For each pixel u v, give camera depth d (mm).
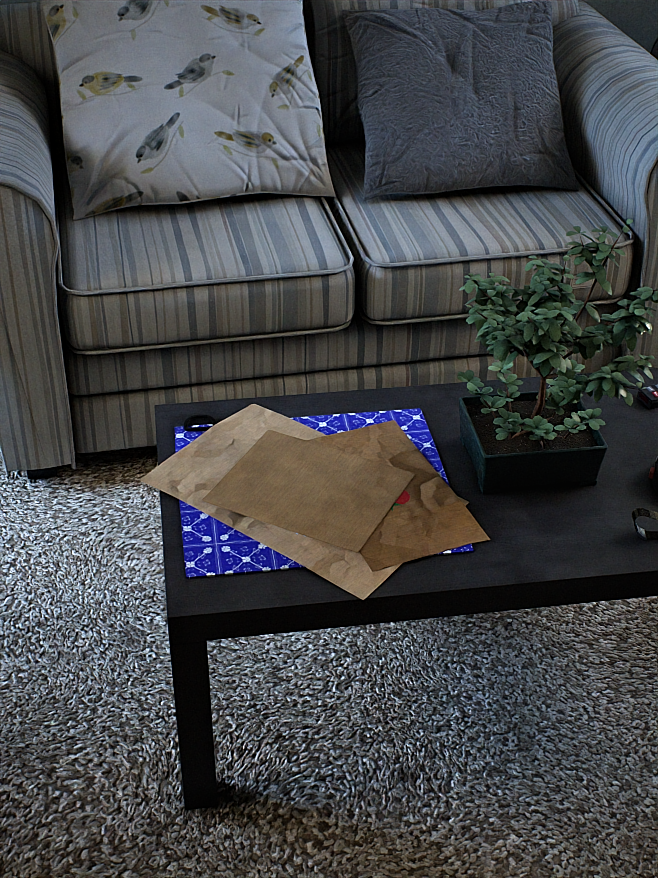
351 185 2612
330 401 2008
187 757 1761
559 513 1780
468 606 1667
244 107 2464
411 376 2520
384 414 1974
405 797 1855
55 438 2380
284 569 1672
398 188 2527
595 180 2633
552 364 1638
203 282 2269
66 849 1773
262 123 2474
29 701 2000
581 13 2883
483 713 1992
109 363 2363
